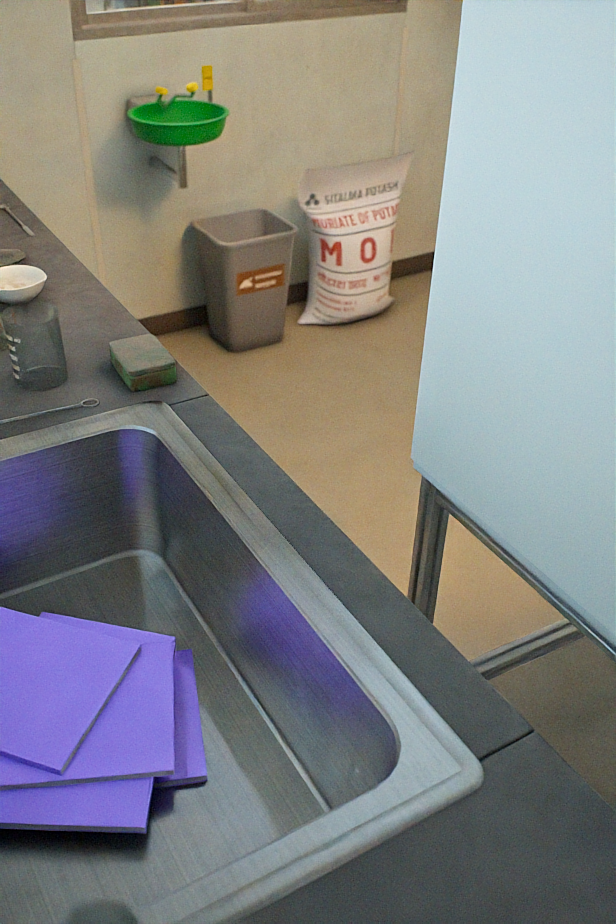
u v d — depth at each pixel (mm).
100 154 2733
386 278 3205
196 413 1090
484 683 736
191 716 926
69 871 793
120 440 1069
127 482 1101
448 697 724
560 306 906
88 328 1283
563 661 1892
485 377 1048
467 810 638
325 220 3012
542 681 1846
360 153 3210
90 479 1076
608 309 850
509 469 1055
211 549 975
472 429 1099
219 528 938
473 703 719
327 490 2395
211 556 980
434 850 612
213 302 3027
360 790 780
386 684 731
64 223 2787
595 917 570
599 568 961
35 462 1027
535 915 572
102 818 808
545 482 1002
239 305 2943
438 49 3149
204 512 967
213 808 848
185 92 2767
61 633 975
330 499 2361
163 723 886
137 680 931
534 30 835
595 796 648
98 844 816
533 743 687
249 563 885
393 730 697
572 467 956
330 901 582
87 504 1090
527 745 685
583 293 873
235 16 2721
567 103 825
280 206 3153
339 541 886
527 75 860
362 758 761
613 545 932
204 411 1094
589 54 785
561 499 986
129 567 1132
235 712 942
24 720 877
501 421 1043
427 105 3250
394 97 3161
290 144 3047
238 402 2782
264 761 892
